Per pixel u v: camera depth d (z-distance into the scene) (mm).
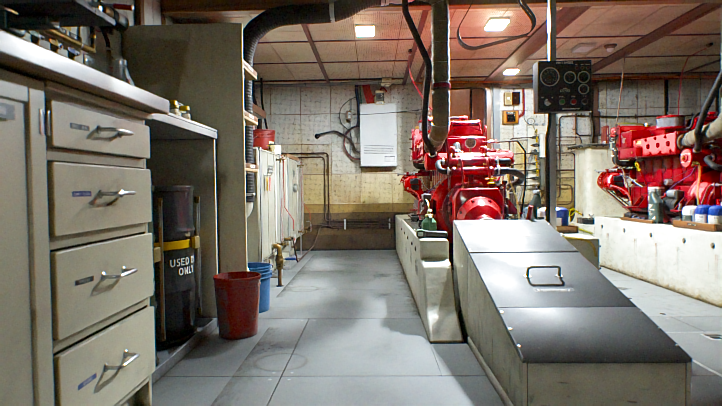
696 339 2104
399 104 5204
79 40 2065
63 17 1361
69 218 1098
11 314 927
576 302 1622
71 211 1106
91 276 1180
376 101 5076
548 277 1808
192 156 2376
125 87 1246
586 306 1595
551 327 1476
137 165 1457
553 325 1486
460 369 1799
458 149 3236
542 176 5080
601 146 4655
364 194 5242
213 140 2371
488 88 5154
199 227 2296
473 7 2910
